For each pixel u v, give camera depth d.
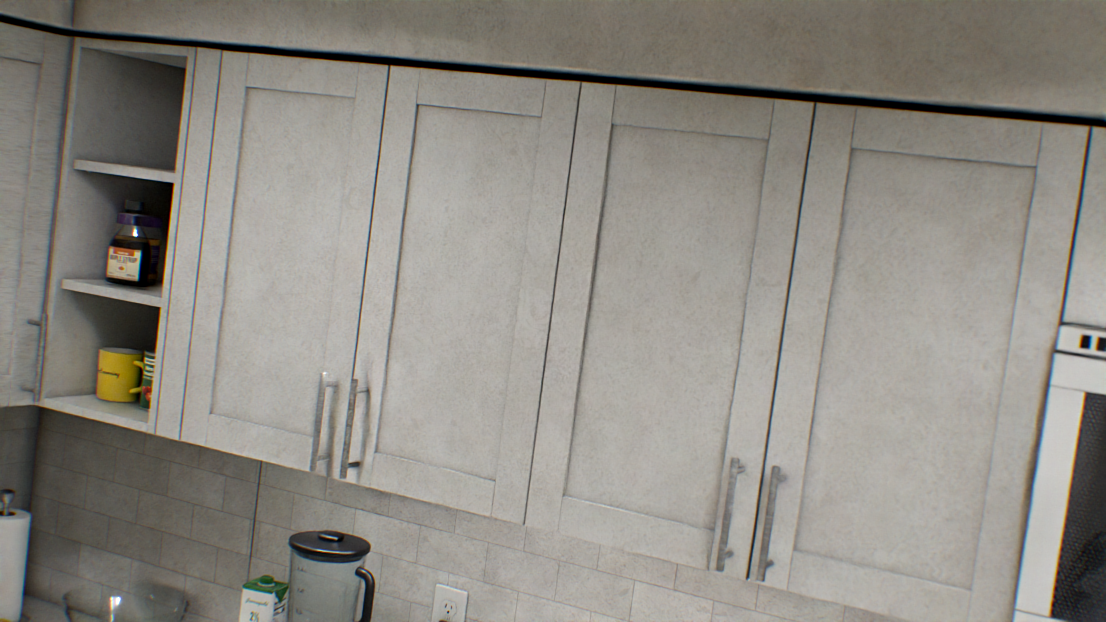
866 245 2.039
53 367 2.767
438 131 2.358
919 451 2.008
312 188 2.474
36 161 2.684
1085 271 1.899
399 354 2.397
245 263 2.542
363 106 2.415
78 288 2.733
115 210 2.848
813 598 2.404
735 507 2.123
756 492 2.108
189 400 2.593
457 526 2.717
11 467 3.156
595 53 2.166
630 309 2.206
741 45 2.062
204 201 2.572
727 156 2.132
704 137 2.148
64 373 2.794
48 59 2.673
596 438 2.234
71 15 2.645
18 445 3.165
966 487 1.979
